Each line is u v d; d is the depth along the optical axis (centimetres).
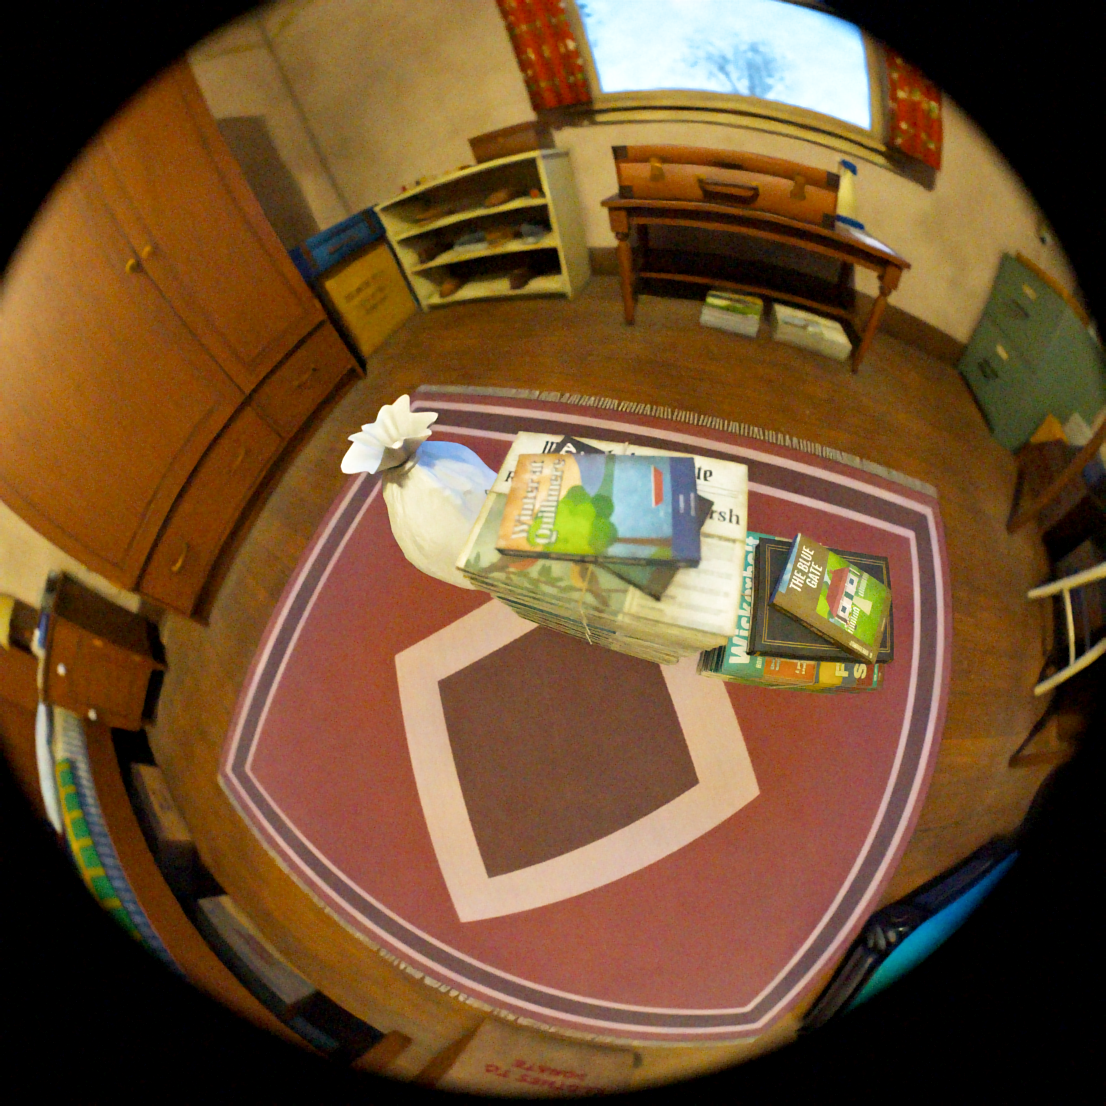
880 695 34.7
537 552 29.3
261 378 82.7
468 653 59.3
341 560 77.5
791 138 39.5
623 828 37.5
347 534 81.5
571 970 19.8
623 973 17.5
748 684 44.1
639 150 48.4
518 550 29.7
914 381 65.7
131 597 74.5
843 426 65.1
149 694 68.7
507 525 31.0
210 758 52.3
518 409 90.1
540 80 46.5
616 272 128.1
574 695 51.7
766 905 20.2
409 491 45.0
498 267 145.9
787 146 43.5
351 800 45.8
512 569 32.9
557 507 30.8
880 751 29.0
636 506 29.1
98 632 42.6
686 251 105.6
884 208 38.9
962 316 43.4
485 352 111.9
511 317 123.4
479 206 108.6
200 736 56.6
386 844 40.1
